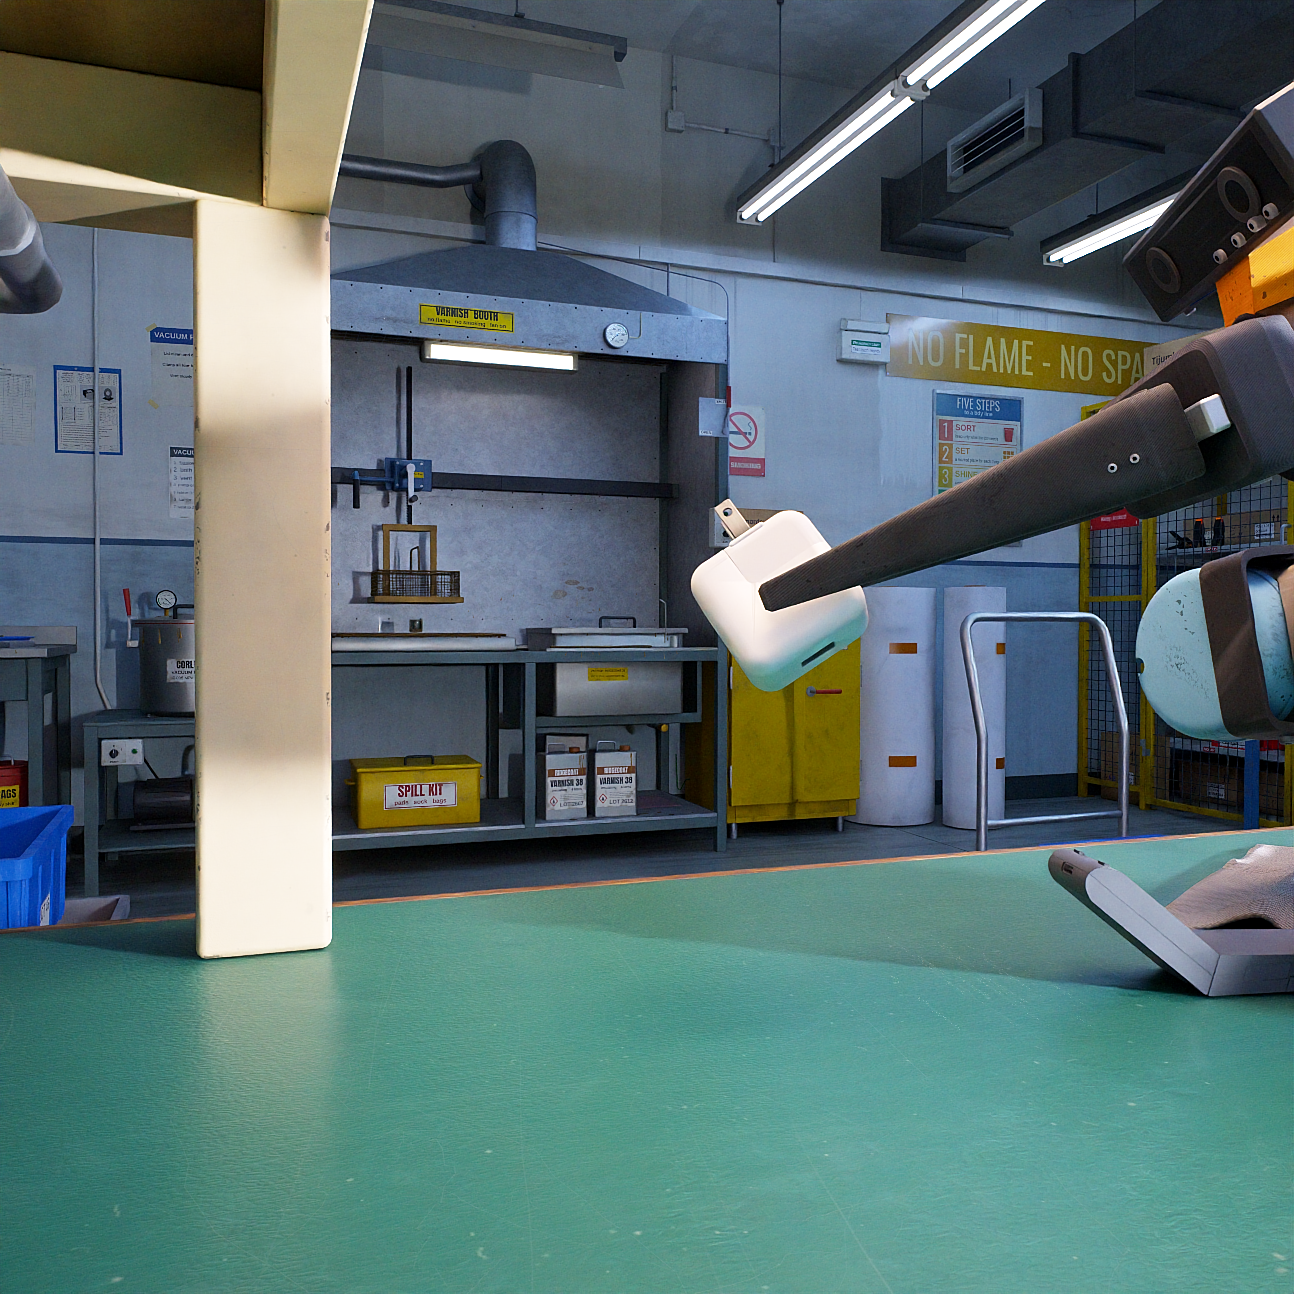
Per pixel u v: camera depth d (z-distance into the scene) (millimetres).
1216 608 460
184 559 4284
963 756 4788
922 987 395
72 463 4147
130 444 4213
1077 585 5726
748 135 5035
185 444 4278
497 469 4639
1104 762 5649
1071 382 5686
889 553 353
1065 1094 305
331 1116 290
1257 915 446
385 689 4550
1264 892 523
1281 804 5129
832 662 4643
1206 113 3899
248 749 426
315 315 432
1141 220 4746
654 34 4755
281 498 429
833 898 523
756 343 5088
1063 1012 370
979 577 5521
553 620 4732
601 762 4198
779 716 4563
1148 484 326
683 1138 278
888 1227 238
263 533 427
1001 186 4617
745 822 4955
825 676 4632
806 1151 272
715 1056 331
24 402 4088
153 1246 230
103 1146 273
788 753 4580
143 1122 287
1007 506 341
